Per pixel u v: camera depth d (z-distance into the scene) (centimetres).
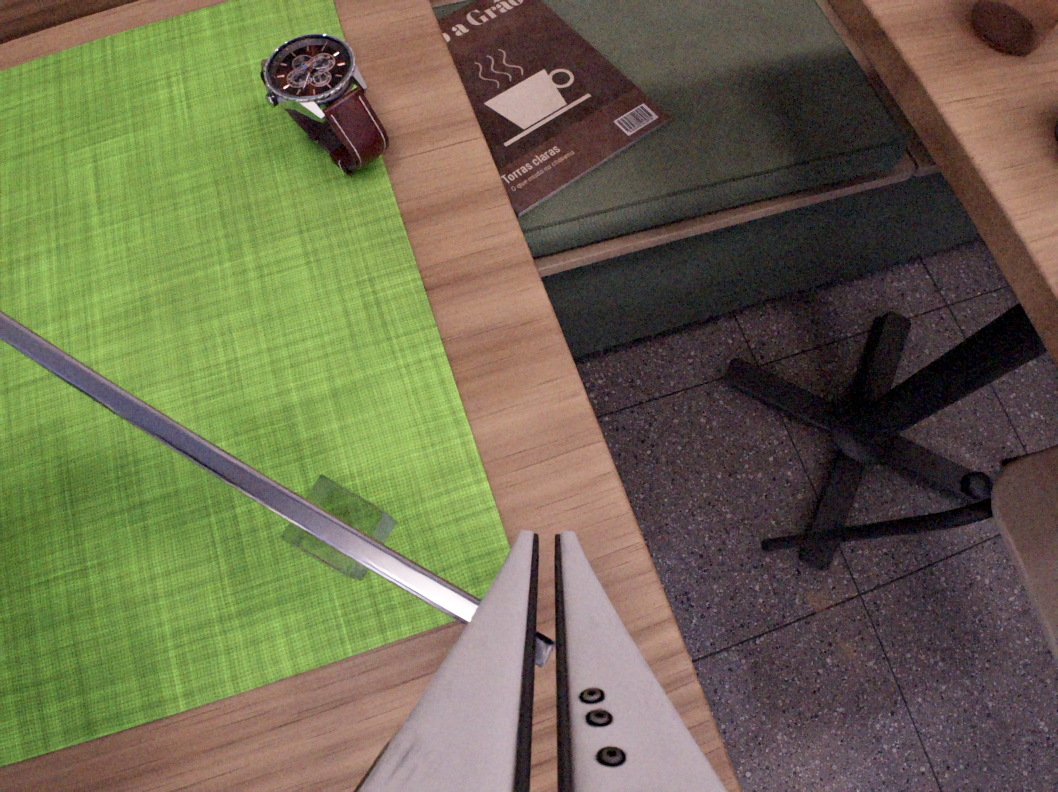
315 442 28.0
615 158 68.9
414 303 30.3
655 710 8.6
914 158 76.8
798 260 94.1
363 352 29.4
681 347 111.2
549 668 25.5
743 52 74.7
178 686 24.6
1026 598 98.7
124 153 32.8
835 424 103.3
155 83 34.4
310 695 24.8
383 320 30.0
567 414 28.9
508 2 75.4
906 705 93.3
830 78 73.9
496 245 31.6
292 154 32.9
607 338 98.3
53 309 29.7
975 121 35.4
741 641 96.0
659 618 26.2
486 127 69.0
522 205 65.8
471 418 28.7
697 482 103.6
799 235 86.0
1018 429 108.2
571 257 70.5
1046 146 35.1
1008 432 107.9
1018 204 33.6
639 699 8.8
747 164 69.2
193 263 30.7
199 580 26.0
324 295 30.3
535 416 28.8
